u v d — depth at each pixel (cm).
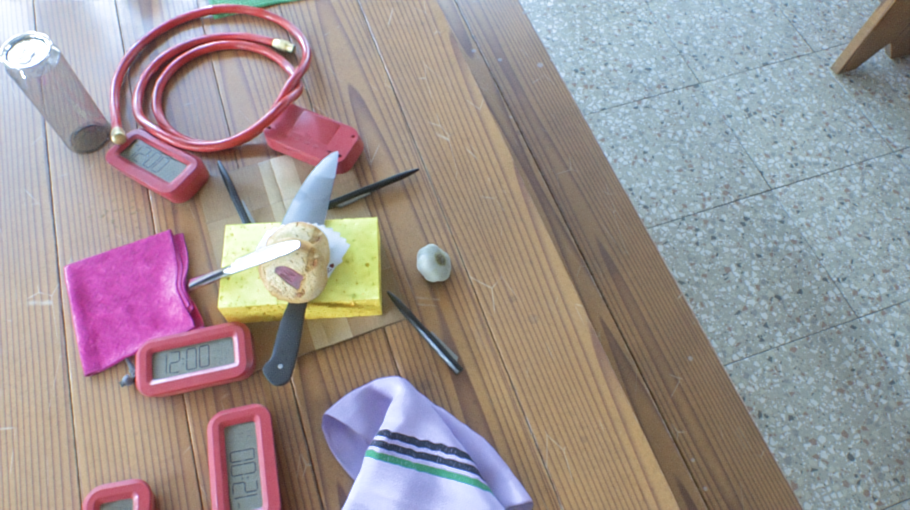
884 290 170.3
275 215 90.5
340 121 98.7
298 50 104.9
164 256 87.0
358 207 91.3
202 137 96.8
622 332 115.3
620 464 76.7
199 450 76.5
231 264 79.0
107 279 85.3
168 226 90.0
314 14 108.6
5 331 82.7
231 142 90.6
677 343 114.6
